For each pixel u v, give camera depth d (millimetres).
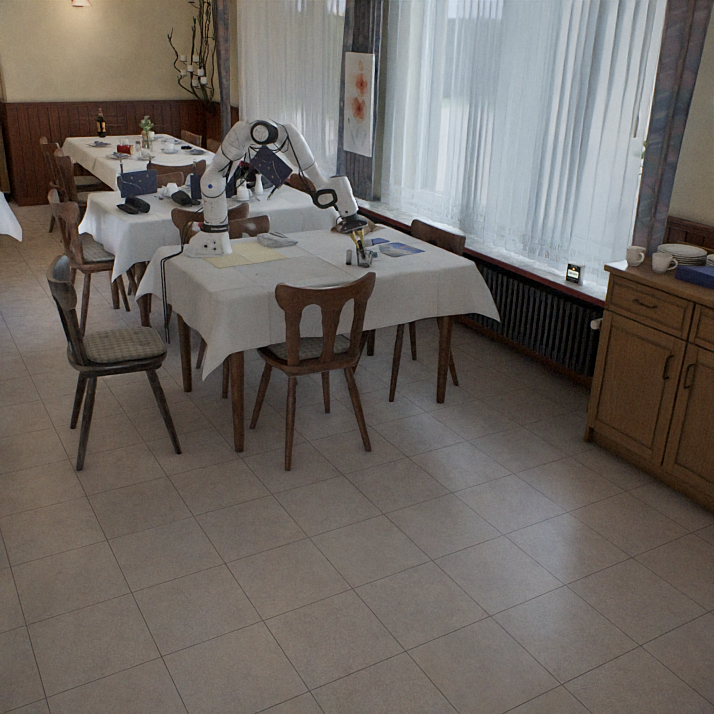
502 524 3048
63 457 3418
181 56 8025
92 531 2930
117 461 3400
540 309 4236
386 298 3510
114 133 8126
